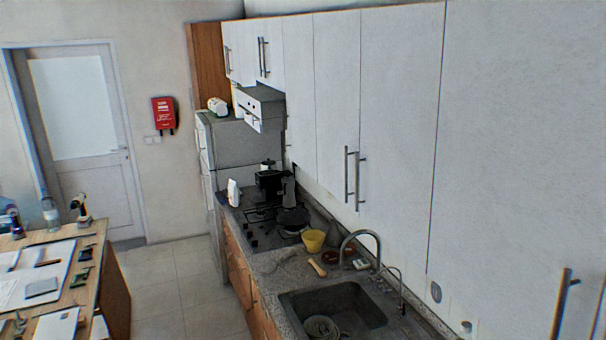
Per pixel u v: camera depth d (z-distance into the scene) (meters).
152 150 4.053
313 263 2.186
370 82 1.290
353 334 1.948
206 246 4.264
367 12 1.242
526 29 0.742
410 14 1.049
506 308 0.894
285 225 2.460
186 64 3.922
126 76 3.772
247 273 2.581
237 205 2.959
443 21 0.940
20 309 2.119
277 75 2.190
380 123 1.271
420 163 1.108
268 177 2.925
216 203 3.310
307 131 1.891
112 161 4.146
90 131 4.009
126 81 3.784
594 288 0.697
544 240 0.776
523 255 0.828
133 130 3.935
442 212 1.051
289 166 3.347
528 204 0.797
